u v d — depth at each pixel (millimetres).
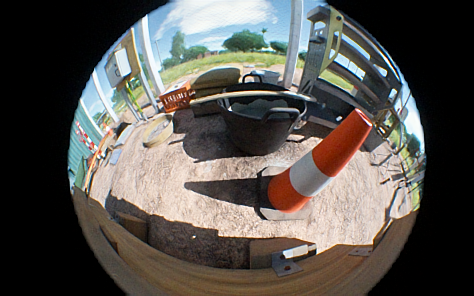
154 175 507
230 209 436
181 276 91
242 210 434
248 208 439
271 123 330
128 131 745
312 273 95
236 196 467
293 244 233
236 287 92
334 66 254
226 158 573
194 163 556
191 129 709
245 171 533
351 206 396
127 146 669
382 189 395
